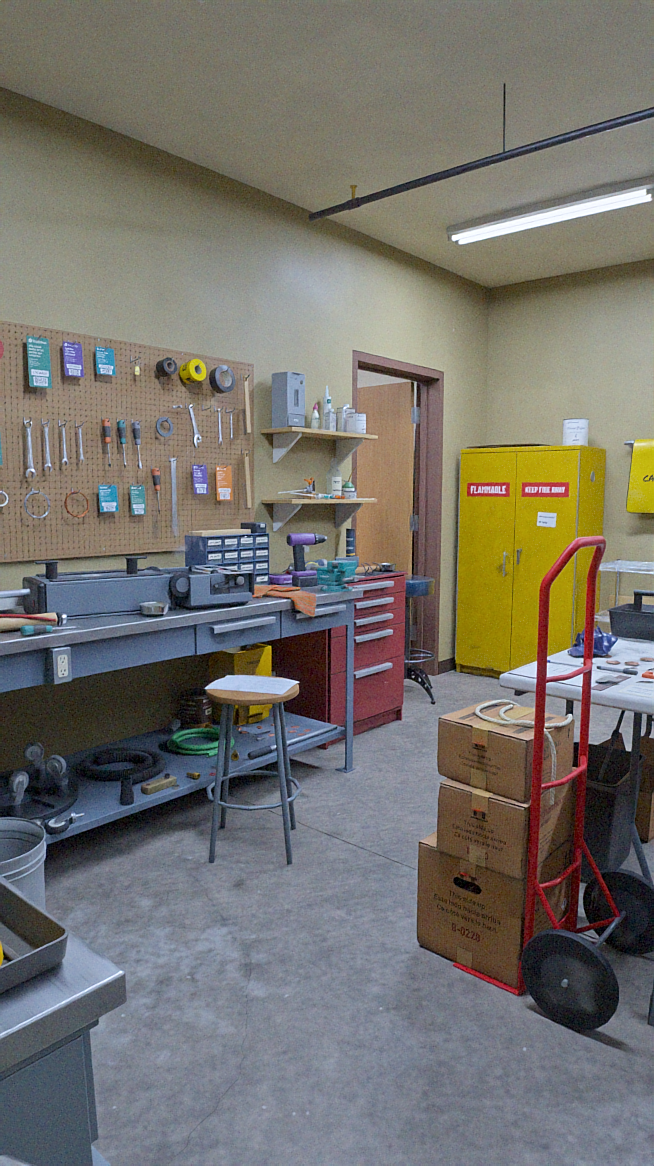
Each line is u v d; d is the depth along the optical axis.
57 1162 0.622
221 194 3.547
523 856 1.852
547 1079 1.600
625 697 2.113
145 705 3.472
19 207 2.805
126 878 2.492
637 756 2.220
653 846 2.720
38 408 2.923
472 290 5.349
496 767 1.907
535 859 1.849
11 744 2.979
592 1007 1.716
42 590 2.471
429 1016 1.818
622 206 3.678
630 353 4.878
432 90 2.764
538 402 5.349
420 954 2.079
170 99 2.830
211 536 3.234
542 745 1.815
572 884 2.103
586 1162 1.377
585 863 2.445
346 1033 1.758
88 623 2.469
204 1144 1.428
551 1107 1.520
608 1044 1.704
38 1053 0.602
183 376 3.396
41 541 2.983
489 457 5.137
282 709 2.781
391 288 4.623
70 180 2.952
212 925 2.220
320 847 2.736
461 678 5.307
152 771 2.866
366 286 4.436
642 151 3.220
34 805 2.540
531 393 5.379
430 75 2.658
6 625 2.276
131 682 3.402
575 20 2.299
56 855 2.643
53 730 3.119
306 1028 1.775
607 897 2.038
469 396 5.430
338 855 2.674
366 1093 1.568
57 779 2.622
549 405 5.296
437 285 5.004
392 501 5.428
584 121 2.971
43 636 2.246
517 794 1.867
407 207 3.960
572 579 4.814
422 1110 1.519
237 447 3.739
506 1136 1.447
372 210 4.009
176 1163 1.381
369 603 3.891
